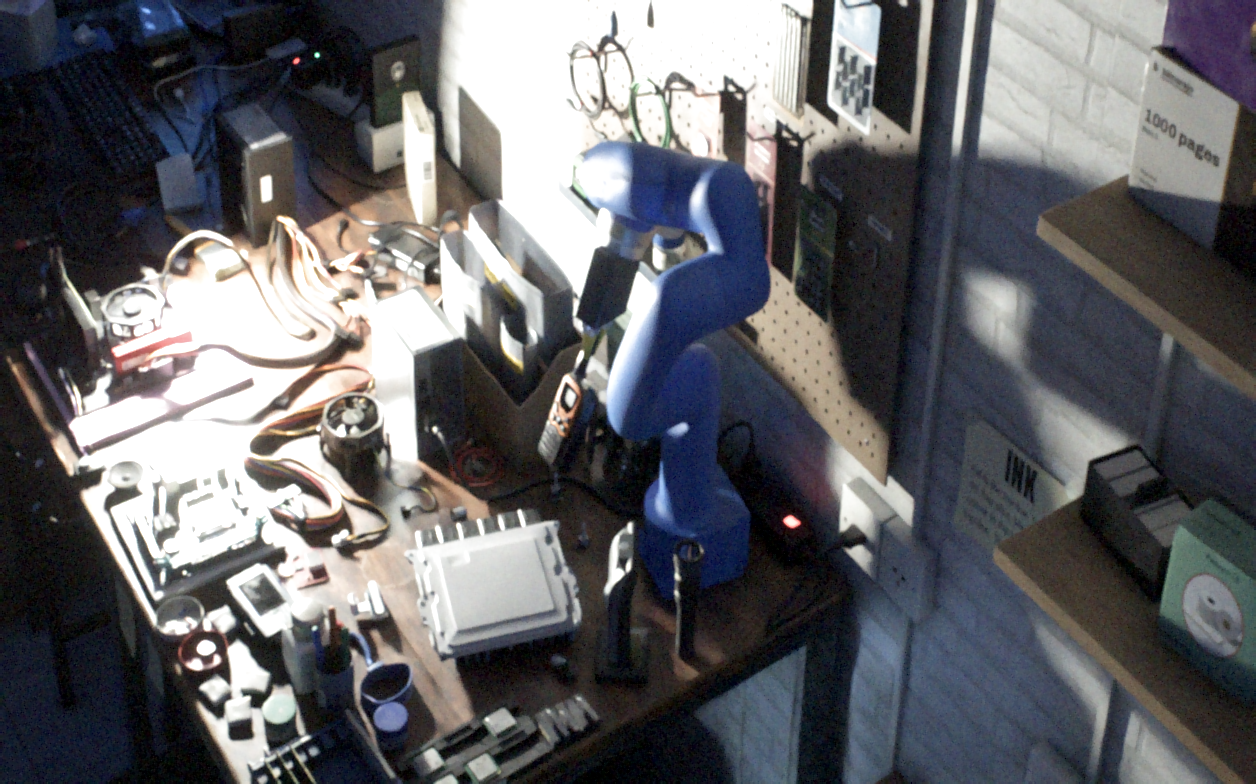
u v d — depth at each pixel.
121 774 3.325
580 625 2.501
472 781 2.332
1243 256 1.692
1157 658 1.824
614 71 2.820
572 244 3.117
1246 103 1.646
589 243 3.065
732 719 3.035
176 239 3.211
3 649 3.898
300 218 3.272
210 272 3.132
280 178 3.171
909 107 2.244
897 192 2.306
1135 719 2.192
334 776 2.328
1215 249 1.718
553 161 3.105
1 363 2.979
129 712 2.826
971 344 2.285
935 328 2.322
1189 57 1.693
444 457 2.801
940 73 2.214
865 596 2.616
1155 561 1.864
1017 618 2.336
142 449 2.794
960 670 2.466
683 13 2.619
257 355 2.888
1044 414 2.200
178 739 3.726
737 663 2.516
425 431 2.785
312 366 2.957
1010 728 2.403
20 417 3.483
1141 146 1.763
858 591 2.629
